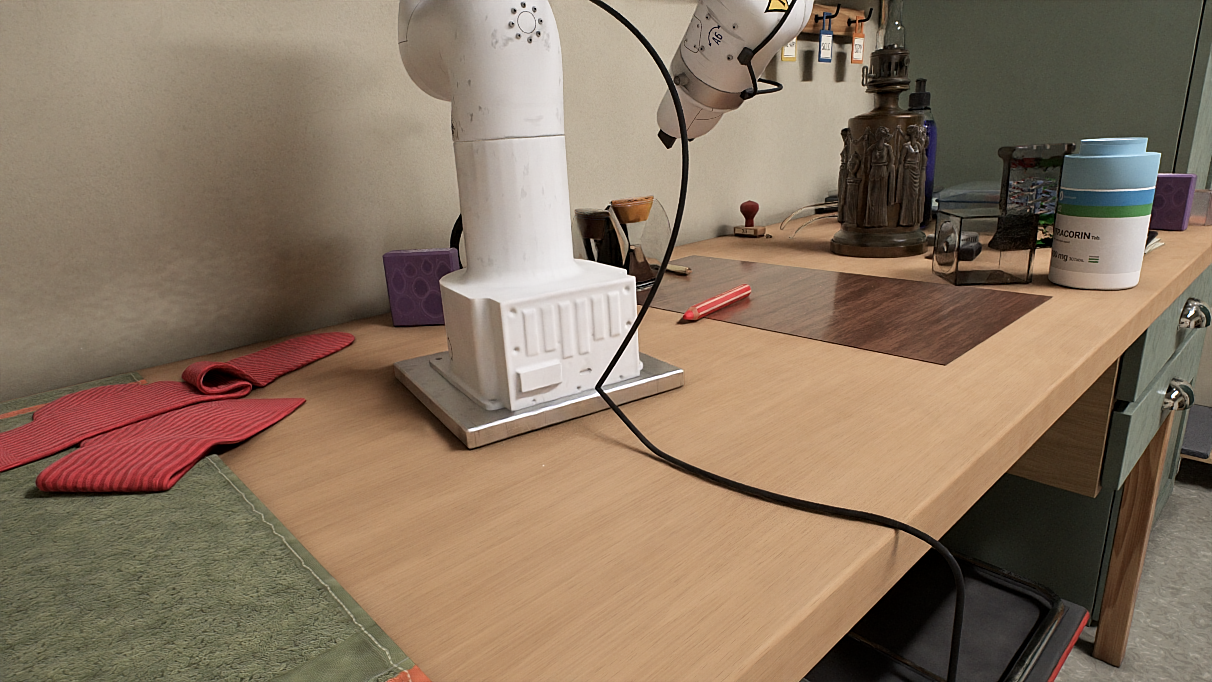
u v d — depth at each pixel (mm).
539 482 385
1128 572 1252
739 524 333
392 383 560
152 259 634
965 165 1373
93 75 581
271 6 663
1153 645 1354
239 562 320
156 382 560
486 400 457
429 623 278
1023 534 1463
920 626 1279
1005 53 1275
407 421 481
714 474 373
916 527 338
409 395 531
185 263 652
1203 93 1095
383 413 498
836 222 1267
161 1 604
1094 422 796
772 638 259
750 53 549
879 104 920
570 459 410
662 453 400
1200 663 1304
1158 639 1368
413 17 499
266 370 599
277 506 377
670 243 390
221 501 377
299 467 421
